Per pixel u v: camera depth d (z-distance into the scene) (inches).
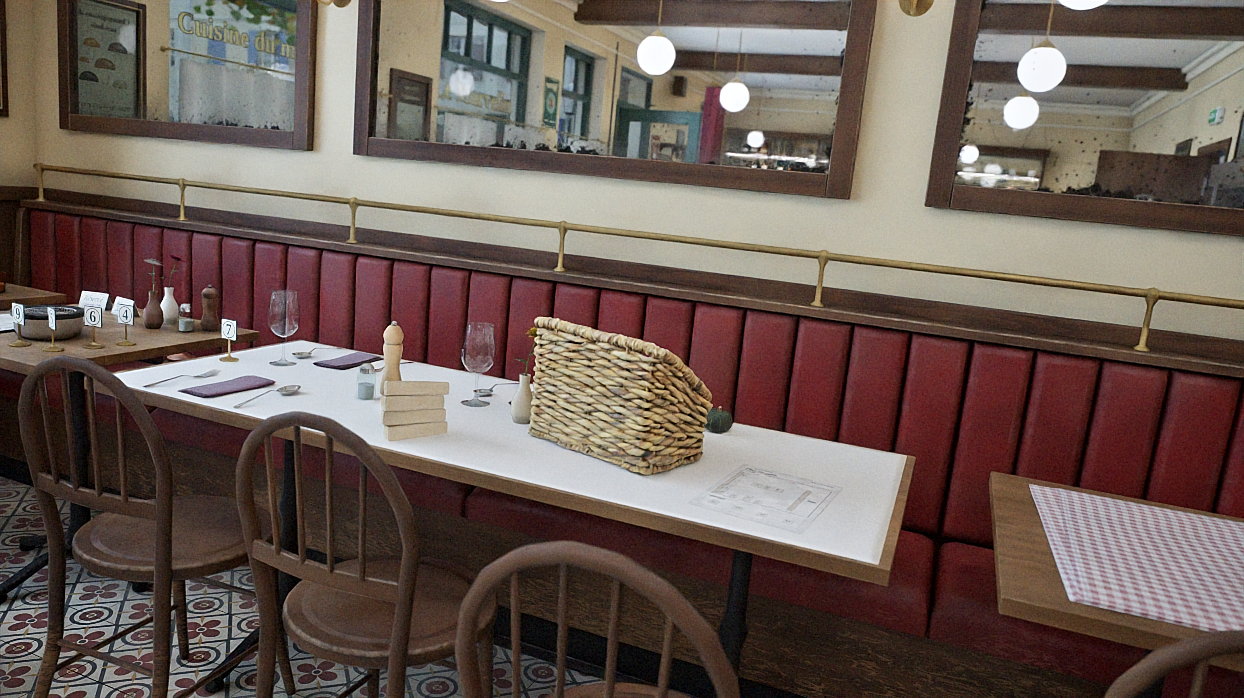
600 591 89.46
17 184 141.02
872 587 77.66
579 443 68.77
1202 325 83.74
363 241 119.06
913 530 95.25
